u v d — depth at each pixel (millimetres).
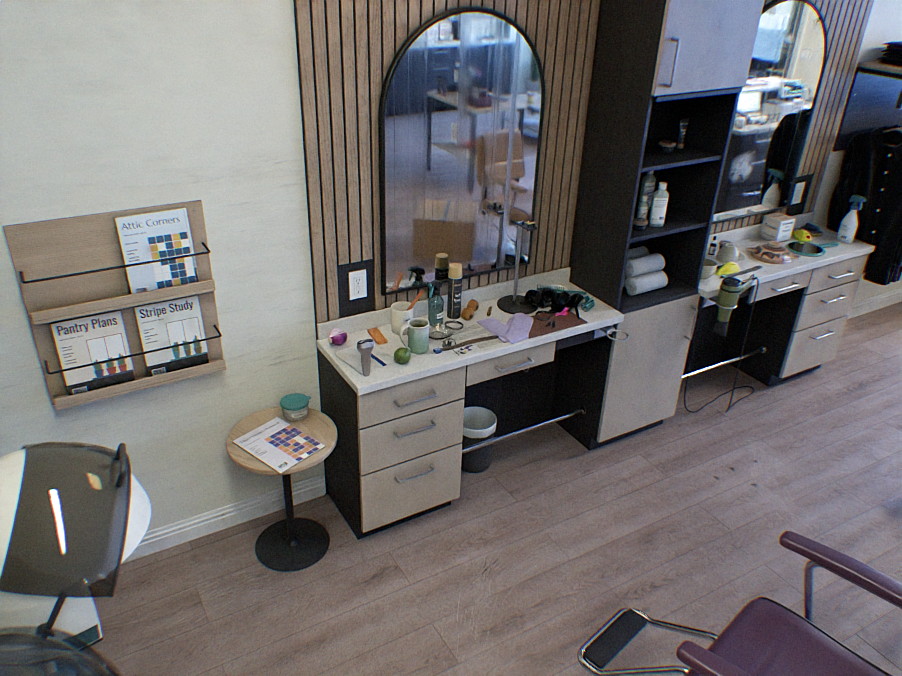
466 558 3056
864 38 3888
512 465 3588
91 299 2471
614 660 2656
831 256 3888
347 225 2821
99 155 2308
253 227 2658
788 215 4196
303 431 2857
